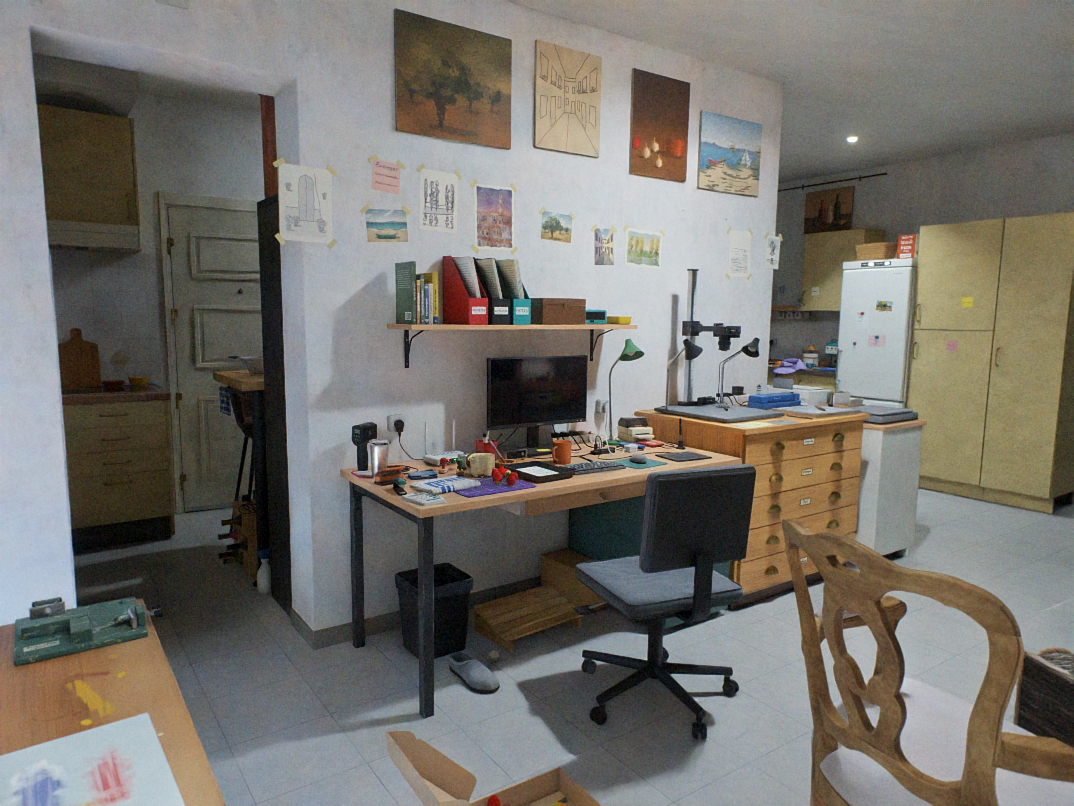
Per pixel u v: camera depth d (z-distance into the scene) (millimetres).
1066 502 5535
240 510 3826
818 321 7167
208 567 3941
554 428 3581
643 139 3677
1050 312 5066
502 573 3498
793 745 2365
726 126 4006
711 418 3473
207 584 3697
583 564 2706
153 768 931
